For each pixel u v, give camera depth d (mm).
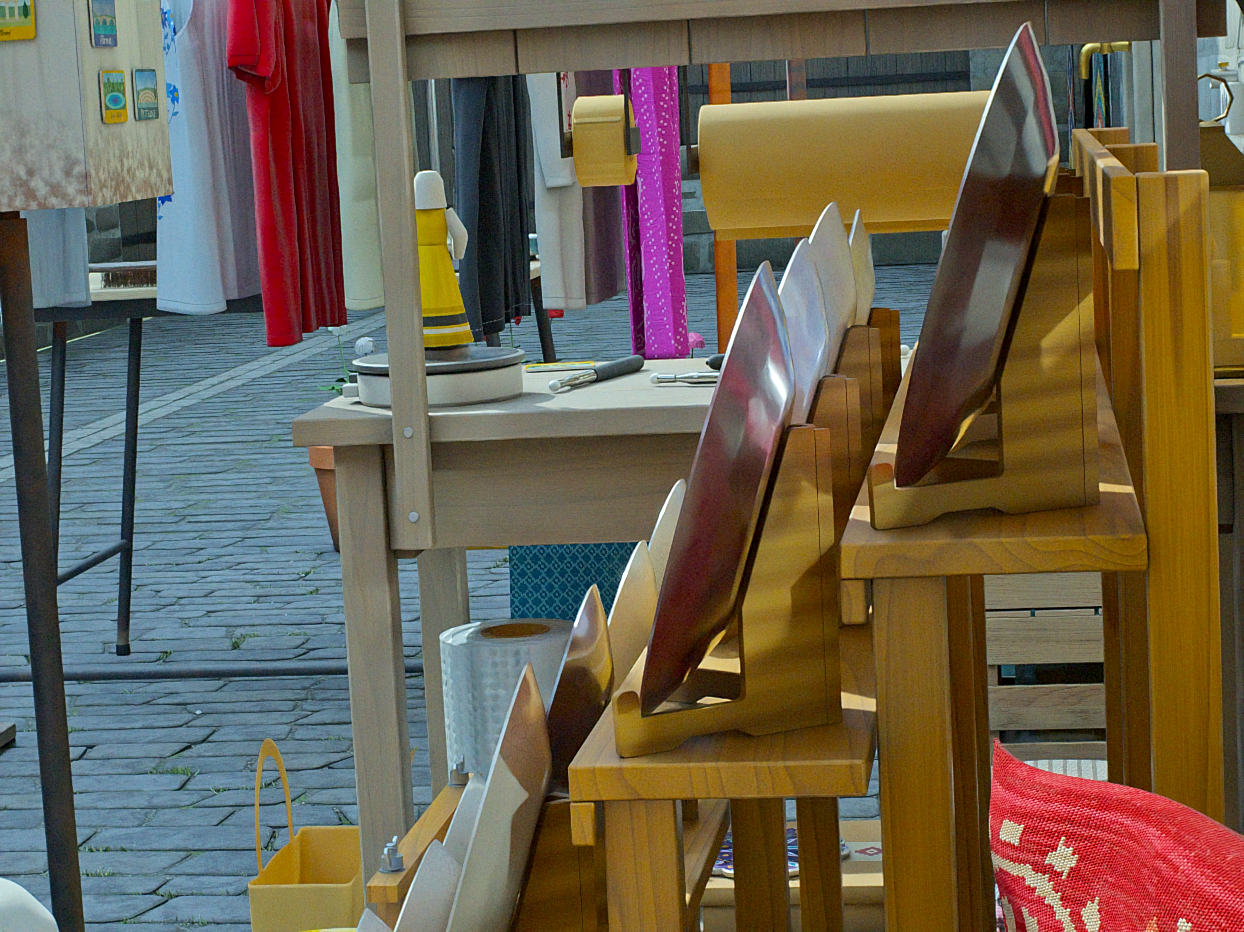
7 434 9491
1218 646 1354
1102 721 4010
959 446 1664
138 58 2800
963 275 1330
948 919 1391
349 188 4090
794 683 1391
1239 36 4171
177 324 13945
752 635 1378
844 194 2550
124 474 5415
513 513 2604
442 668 2728
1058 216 1413
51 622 2837
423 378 2538
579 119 2559
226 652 5440
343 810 4182
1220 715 1359
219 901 3728
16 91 2642
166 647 5526
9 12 2628
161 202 4189
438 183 2649
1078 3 2444
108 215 13879
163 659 5435
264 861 3918
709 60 2495
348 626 2628
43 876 3915
